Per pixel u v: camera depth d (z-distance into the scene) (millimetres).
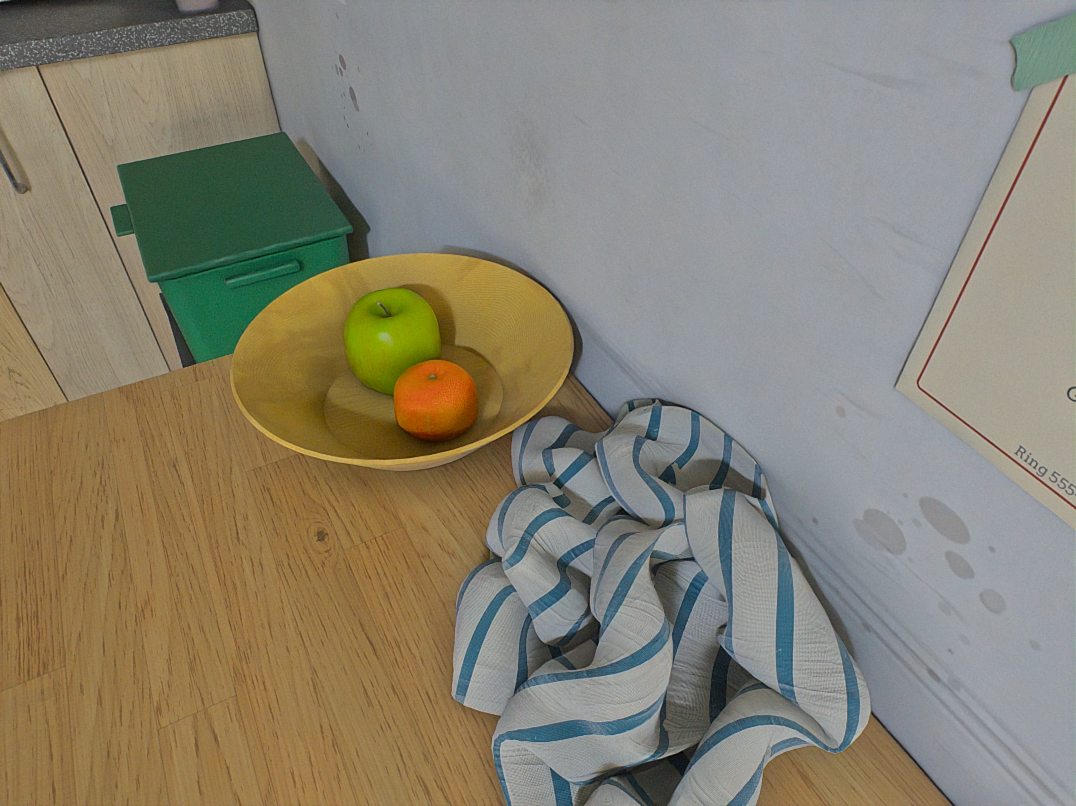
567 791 381
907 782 391
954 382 301
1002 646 325
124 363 1723
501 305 634
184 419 598
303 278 1079
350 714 421
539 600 420
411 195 893
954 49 259
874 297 325
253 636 457
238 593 479
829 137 319
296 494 539
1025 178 251
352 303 641
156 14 1370
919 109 278
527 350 603
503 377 614
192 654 448
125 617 467
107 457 568
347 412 590
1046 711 315
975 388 293
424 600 474
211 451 571
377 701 426
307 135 1345
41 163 1414
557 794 380
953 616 344
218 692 431
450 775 396
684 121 400
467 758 402
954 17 256
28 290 1535
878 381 338
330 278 635
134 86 1409
